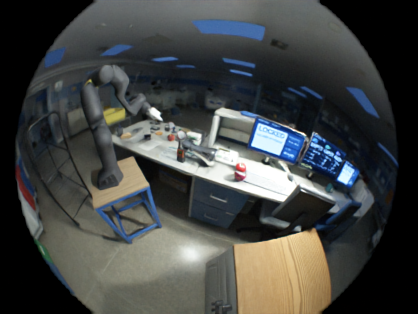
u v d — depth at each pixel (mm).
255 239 1100
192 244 1001
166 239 991
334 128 2660
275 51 1562
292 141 862
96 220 859
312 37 485
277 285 222
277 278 254
